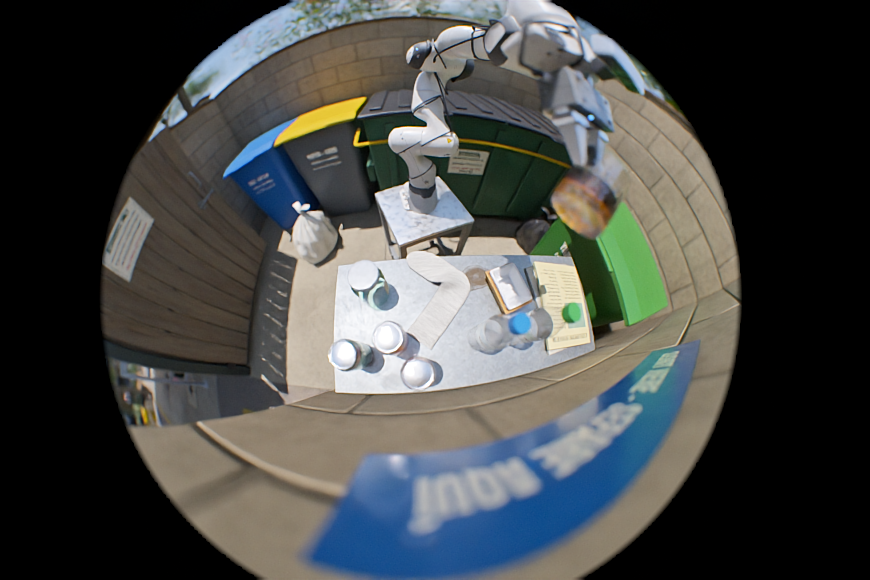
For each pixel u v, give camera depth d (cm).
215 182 71.9
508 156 88.2
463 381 40.3
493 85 79.9
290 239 155.2
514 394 26.8
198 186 42.6
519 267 50.1
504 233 157.4
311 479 6.9
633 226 41.9
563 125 9.1
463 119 66.0
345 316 45.0
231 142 68.6
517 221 163.5
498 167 98.6
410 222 76.9
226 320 88.9
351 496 5.9
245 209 127.0
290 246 152.3
